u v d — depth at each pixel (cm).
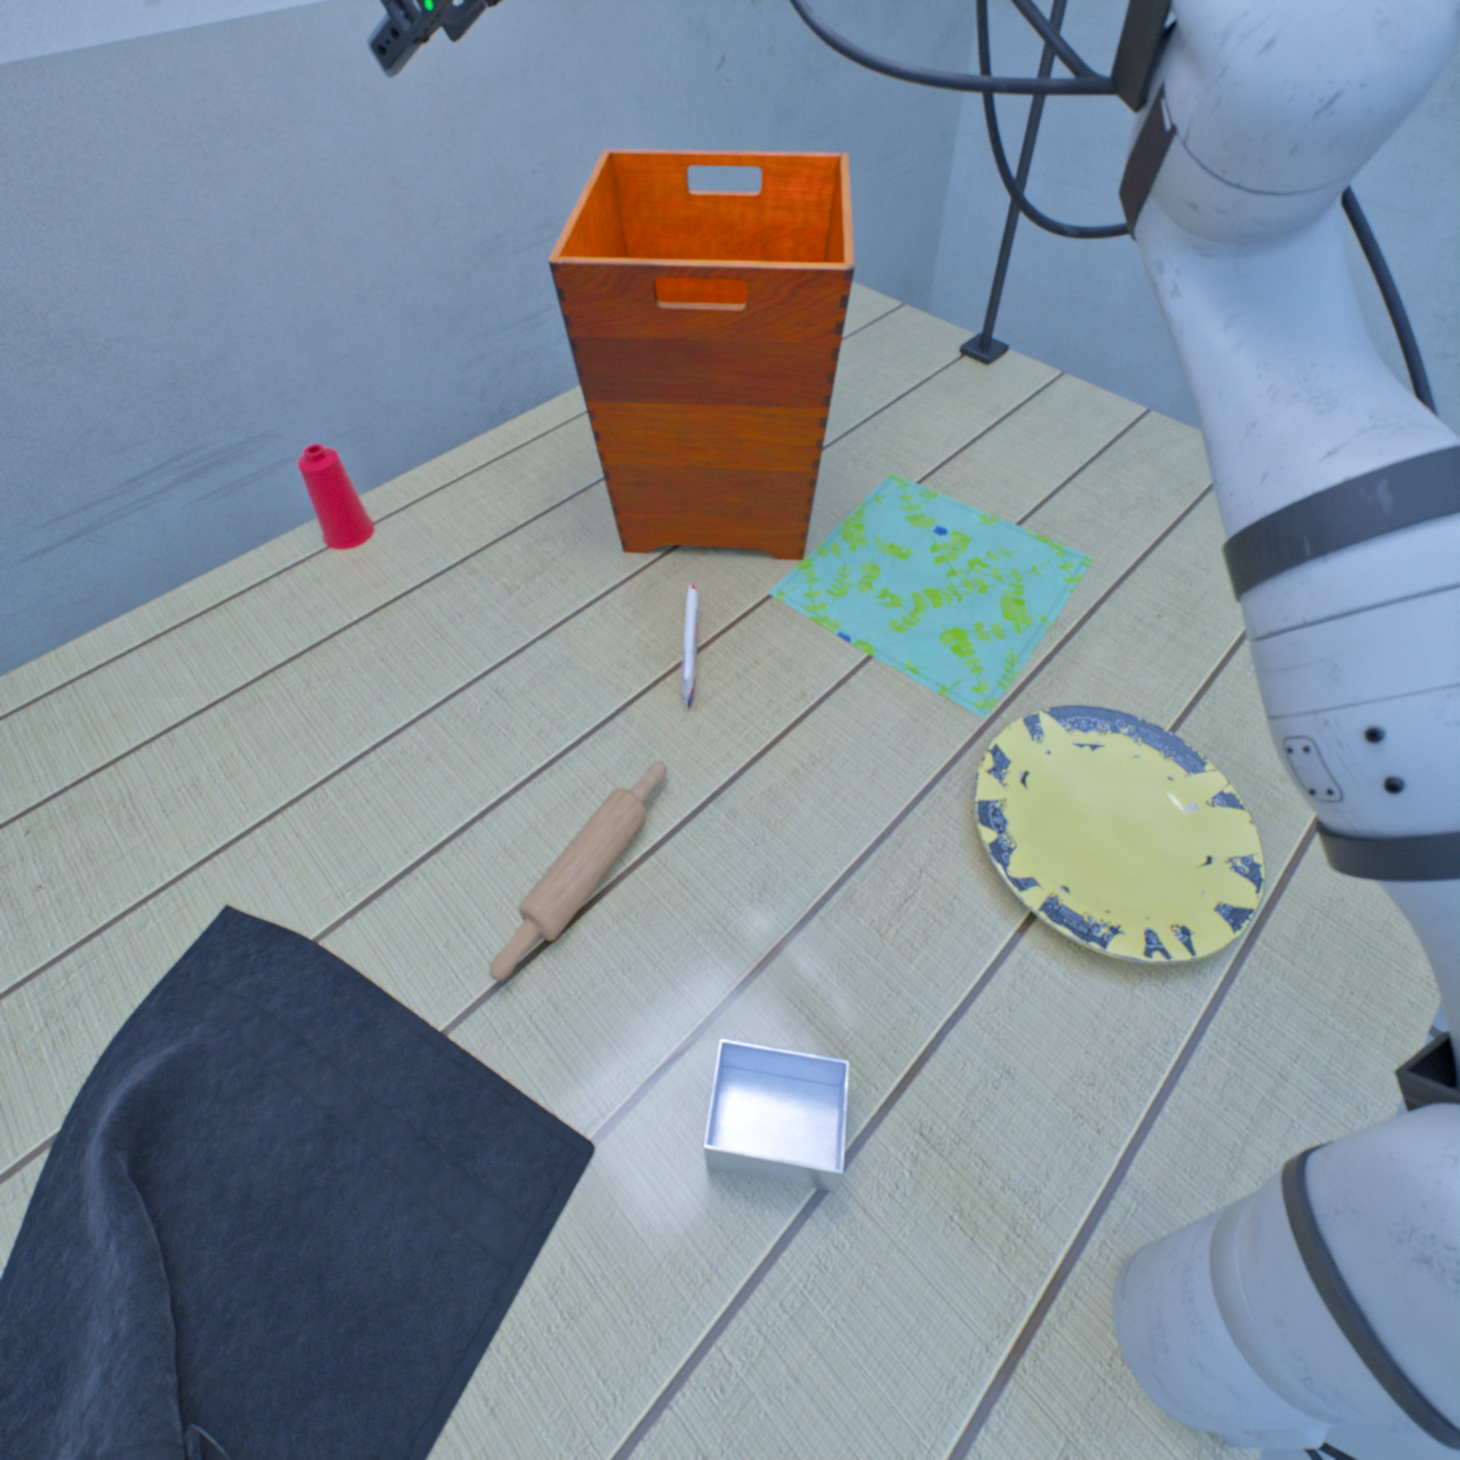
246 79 96.3
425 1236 54.6
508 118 121.3
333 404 122.8
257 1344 51.1
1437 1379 28.6
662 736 81.6
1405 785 28.1
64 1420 48.6
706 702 84.4
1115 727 79.3
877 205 196.6
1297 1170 33.9
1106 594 94.0
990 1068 61.4
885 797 76.8
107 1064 61.9
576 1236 54.9
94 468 104.2
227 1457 47.5
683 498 92.3
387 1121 59.1
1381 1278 29.8
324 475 94.1
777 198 92.4
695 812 76.0
